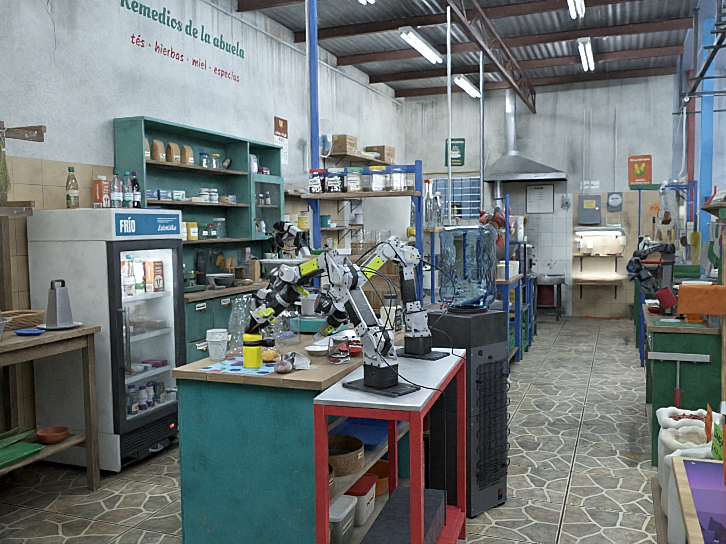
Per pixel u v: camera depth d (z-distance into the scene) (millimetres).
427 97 10138
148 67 4727
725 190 3594
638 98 9086
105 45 4332
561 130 9473
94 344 3425
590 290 9476
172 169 4917
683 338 3580
